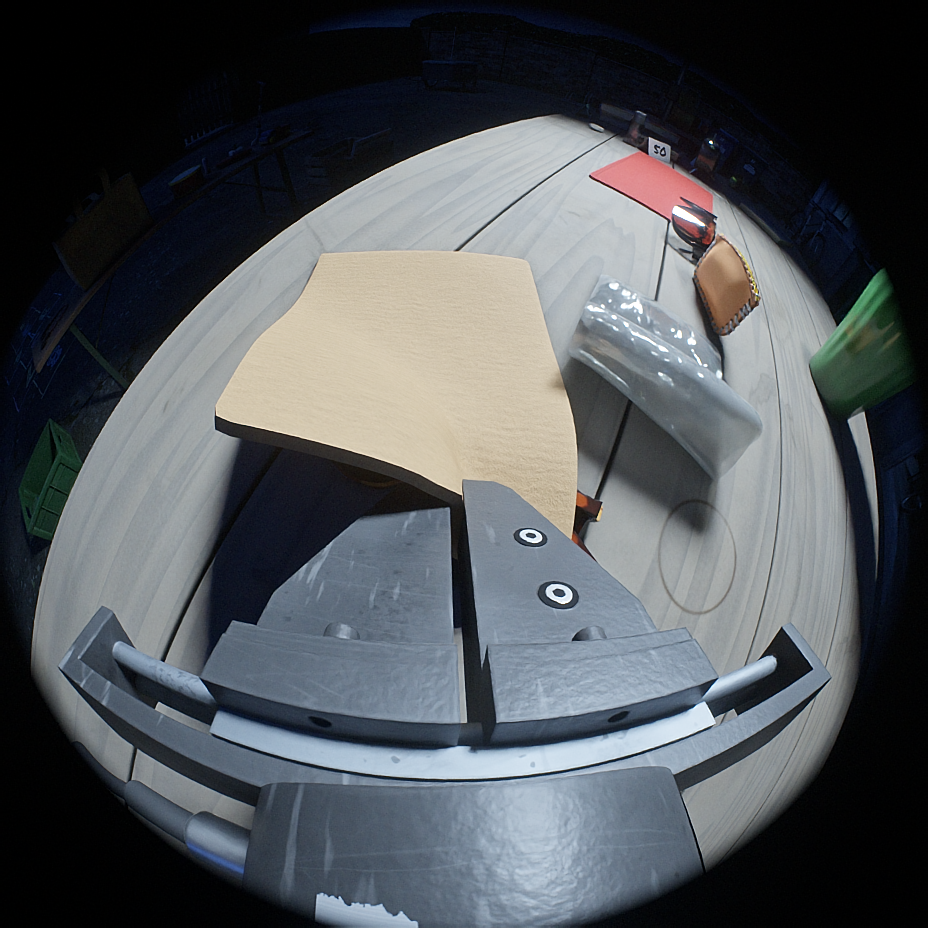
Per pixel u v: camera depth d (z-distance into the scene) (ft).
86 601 0.380
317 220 0.761
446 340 0.602
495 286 0.676
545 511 0.461
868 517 0.639
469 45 10.550
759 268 1.045
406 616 0.189
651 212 0.995
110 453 0.492
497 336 0.621
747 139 8.099
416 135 6.152
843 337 0.590
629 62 8.244
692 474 0.591
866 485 0.690
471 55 11.509
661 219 0.986
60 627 0.334
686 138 4.023
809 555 0.560
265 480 0.516
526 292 0.682
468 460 0.473
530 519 0.303
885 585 3.133
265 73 6.494
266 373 0.294
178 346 0.590
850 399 0.634
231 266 3.908
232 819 0.287
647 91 9.487
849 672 0.431
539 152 1.095
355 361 0.438
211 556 0.472
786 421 0.692
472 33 9.268
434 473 0.310
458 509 0.326
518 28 8.452
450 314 0.636
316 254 0.704
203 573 0.463
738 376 0.710
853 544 0.588
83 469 0.469
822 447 0.692
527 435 0.502
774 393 0.719
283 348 0.368
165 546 0.455
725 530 0.558
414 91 9.465
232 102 7.205
